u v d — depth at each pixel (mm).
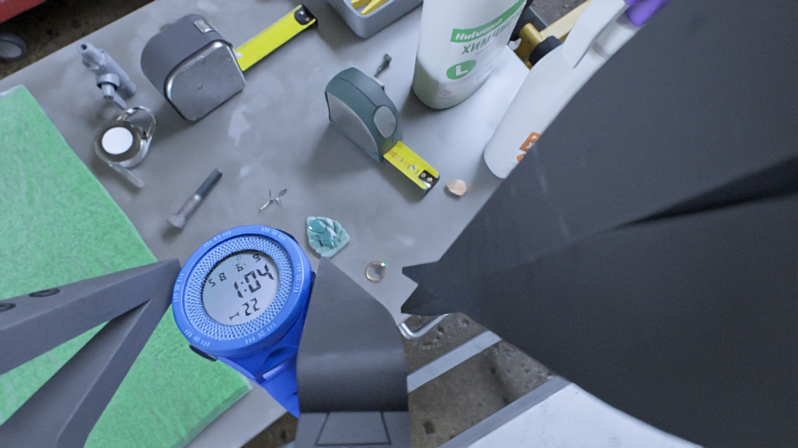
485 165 434
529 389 1208
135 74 433
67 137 413
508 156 385
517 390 1205
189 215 396
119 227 391
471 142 439
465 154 435
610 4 222
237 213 406
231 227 403
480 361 1217
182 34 364
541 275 51
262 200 411
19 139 402
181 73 361
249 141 424
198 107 407
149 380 361
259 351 126
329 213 412
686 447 373
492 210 62
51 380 108
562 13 1513
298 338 130
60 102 421
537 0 1520
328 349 74
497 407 1191
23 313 91
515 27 668
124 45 439
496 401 1194
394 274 402
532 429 368
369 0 462
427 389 1190
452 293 70
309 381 70
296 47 452
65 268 378
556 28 726
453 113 445
